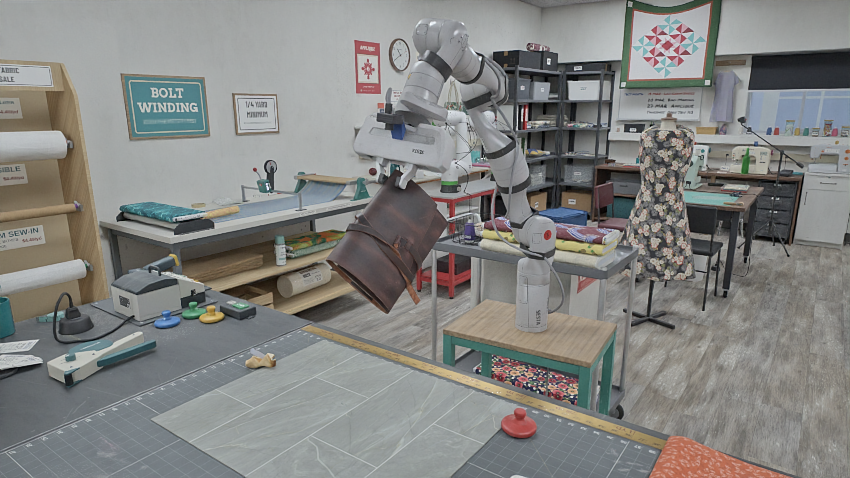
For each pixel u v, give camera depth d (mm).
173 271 2981
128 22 3288
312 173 4441
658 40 6810
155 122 3491
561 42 7537
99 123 3238
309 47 4418
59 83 2827
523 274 1543
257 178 4194
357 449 995
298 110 4419
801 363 3360
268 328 1545
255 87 4064
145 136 3452
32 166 2984
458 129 4530
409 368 1308
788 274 5126
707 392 3021
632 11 6890
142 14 3346
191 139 3716
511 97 6562
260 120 4126
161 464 960
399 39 5230
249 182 4141
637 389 3053
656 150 3641
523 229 1518
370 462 959
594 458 974
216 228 3093
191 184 3763
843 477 2333
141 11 3339
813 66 6189
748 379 3164
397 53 5260
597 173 7295
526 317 1565
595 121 7735
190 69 3640
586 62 7564
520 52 6459
